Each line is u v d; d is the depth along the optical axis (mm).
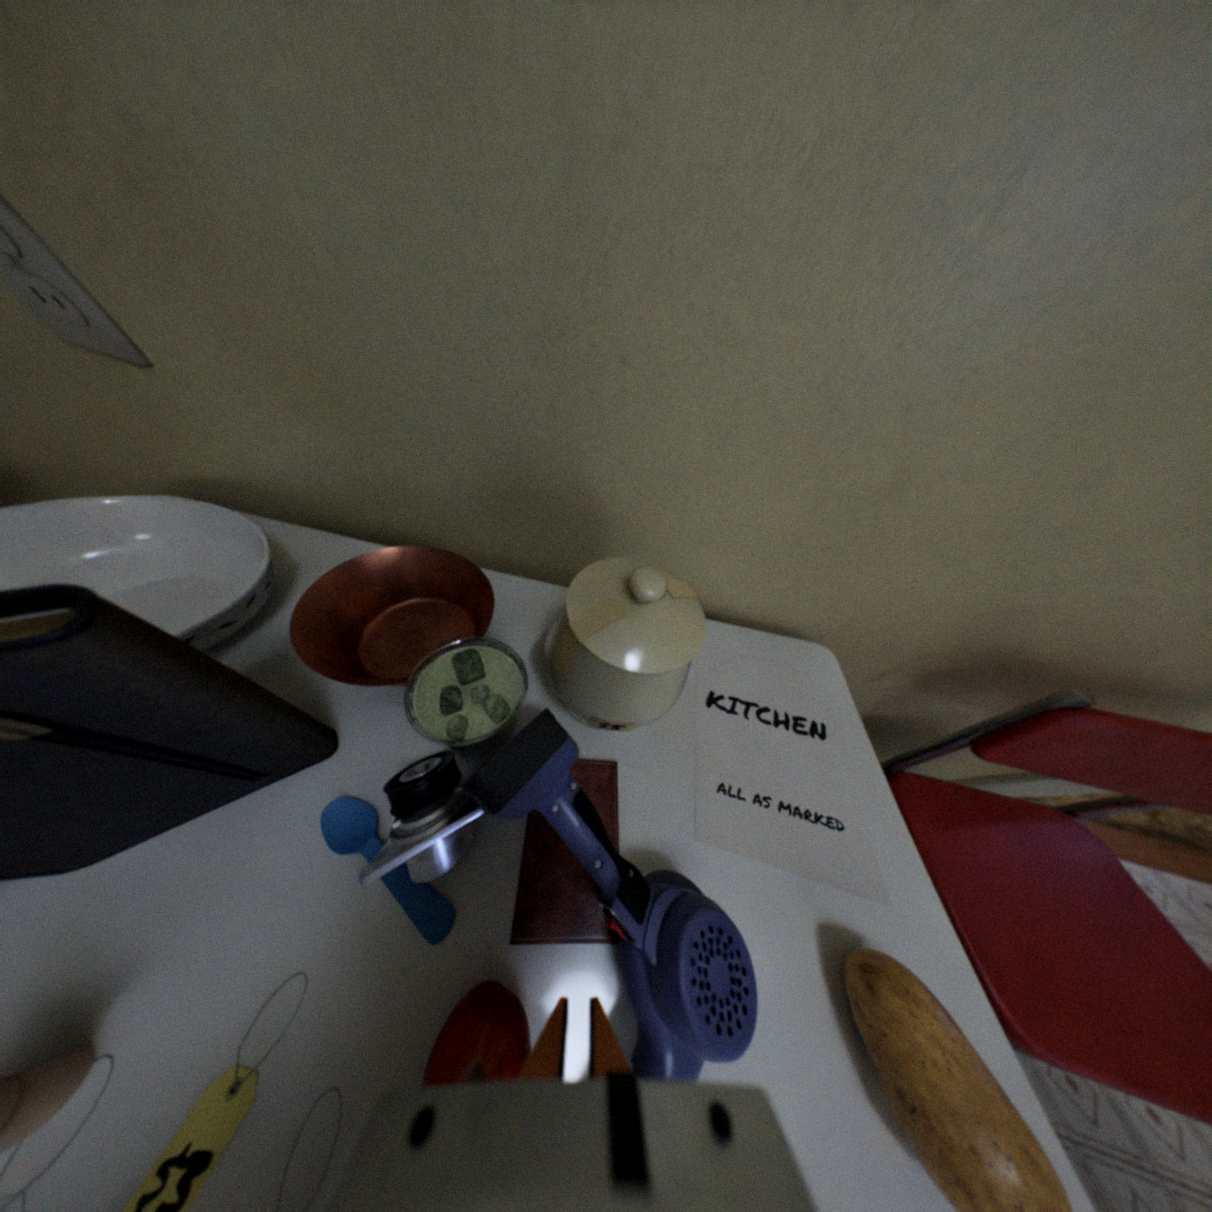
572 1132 100
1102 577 420
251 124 251
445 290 289
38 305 360
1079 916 549
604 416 342
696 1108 106
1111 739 462
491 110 226
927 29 197
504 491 430
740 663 490
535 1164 95
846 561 442
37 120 276
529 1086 109
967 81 205
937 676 612
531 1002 265
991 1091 241
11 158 293
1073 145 217
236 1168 221
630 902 242
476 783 229
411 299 298
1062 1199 225
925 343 276
